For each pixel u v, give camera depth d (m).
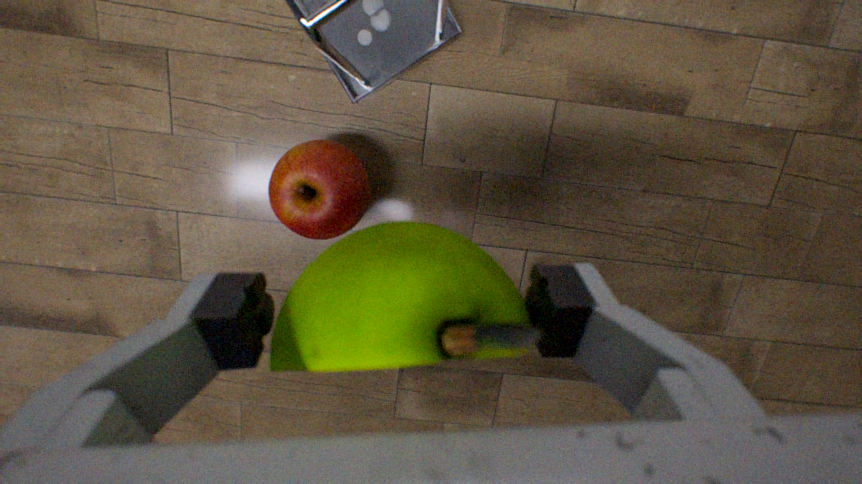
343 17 0.262
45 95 0.275
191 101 0.278
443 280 0.055
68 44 0.267
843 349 0.343
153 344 0.070
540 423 0.359
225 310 0.078
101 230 0.303
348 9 0.260
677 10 0.267
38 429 0.056
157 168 0.290
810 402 0.358
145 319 0.324
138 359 0.068
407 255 0.060
